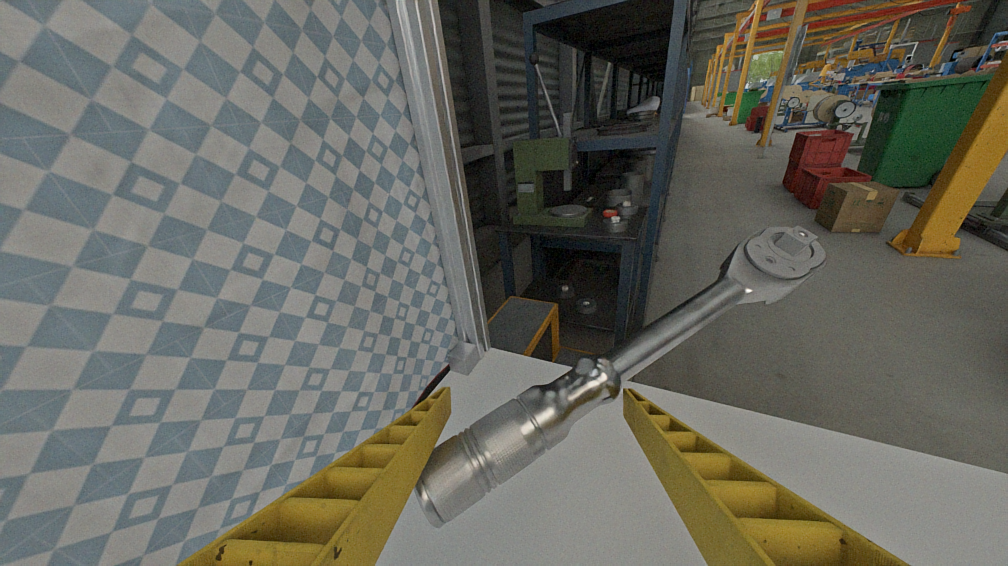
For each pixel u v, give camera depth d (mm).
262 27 245
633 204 1330
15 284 170
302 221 291
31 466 183
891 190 2401
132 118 198
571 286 1599
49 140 174
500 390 487
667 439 101
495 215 2753
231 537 67
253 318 272
